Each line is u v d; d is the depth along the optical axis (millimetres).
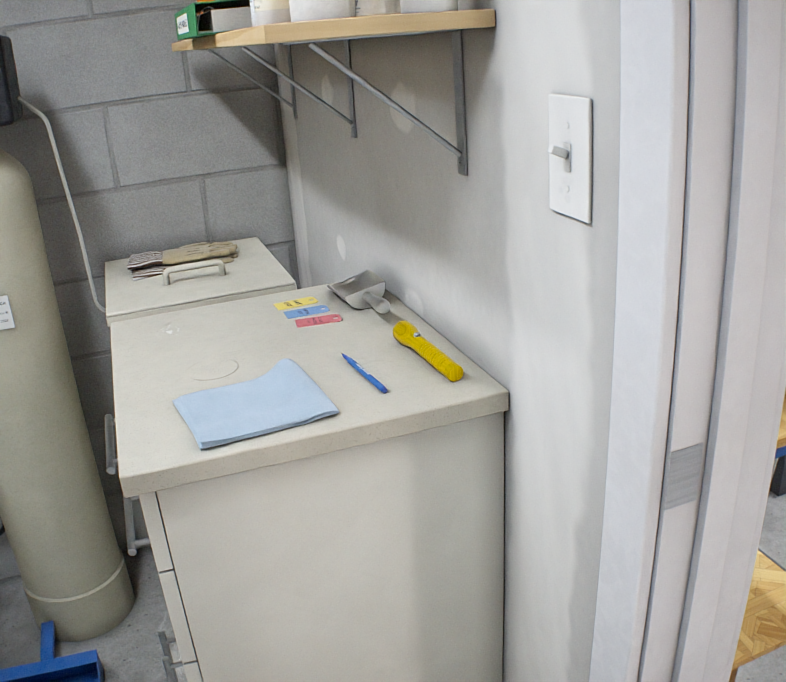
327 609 993
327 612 995
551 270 800
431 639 1072
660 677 771
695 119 550
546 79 734
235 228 1962
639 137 590
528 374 896
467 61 886
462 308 1046
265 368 1065
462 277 1026
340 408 938
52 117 1729
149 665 1749
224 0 1019
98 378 1976
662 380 631
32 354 1588
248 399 967
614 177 663
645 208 602
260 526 917
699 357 630
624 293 653
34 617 1864
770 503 2135
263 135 1905
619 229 641
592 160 689
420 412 917
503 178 861
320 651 1014
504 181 861
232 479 884
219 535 904
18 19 1631
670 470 662
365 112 1277
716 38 533
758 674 1561
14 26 1633
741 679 1556
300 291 1365
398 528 984
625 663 755
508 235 877
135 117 1792
